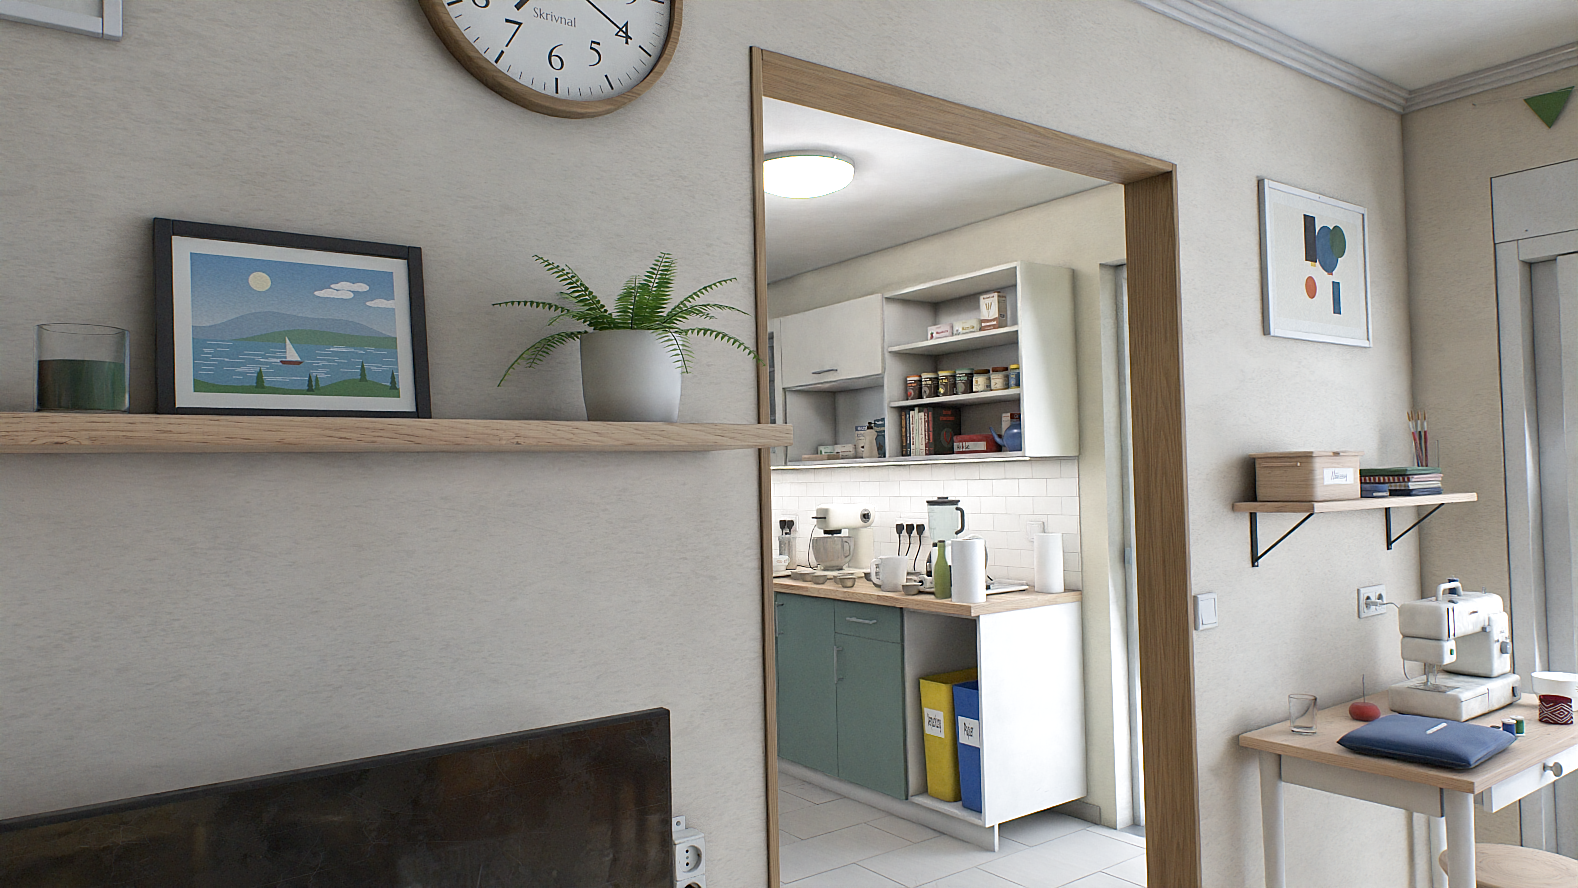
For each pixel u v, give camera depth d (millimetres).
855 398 5217
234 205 1235
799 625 4608
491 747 1182
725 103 1662
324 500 1282
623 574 1522
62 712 1117
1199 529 2410
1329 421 2796
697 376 1611
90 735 1131
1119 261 3994
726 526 1632
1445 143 3031
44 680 1109
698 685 1591
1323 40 2688
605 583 1504
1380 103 3030
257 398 1205
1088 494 4064
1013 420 4218
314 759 1264
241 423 1034
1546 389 2909
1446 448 3029
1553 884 2261
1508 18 2581
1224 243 2521
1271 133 2673
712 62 1651
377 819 1105
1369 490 2633
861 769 4260
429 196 1374
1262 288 2616
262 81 1259
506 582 1416
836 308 4806
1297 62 2746
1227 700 2451
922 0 1937
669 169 1596
